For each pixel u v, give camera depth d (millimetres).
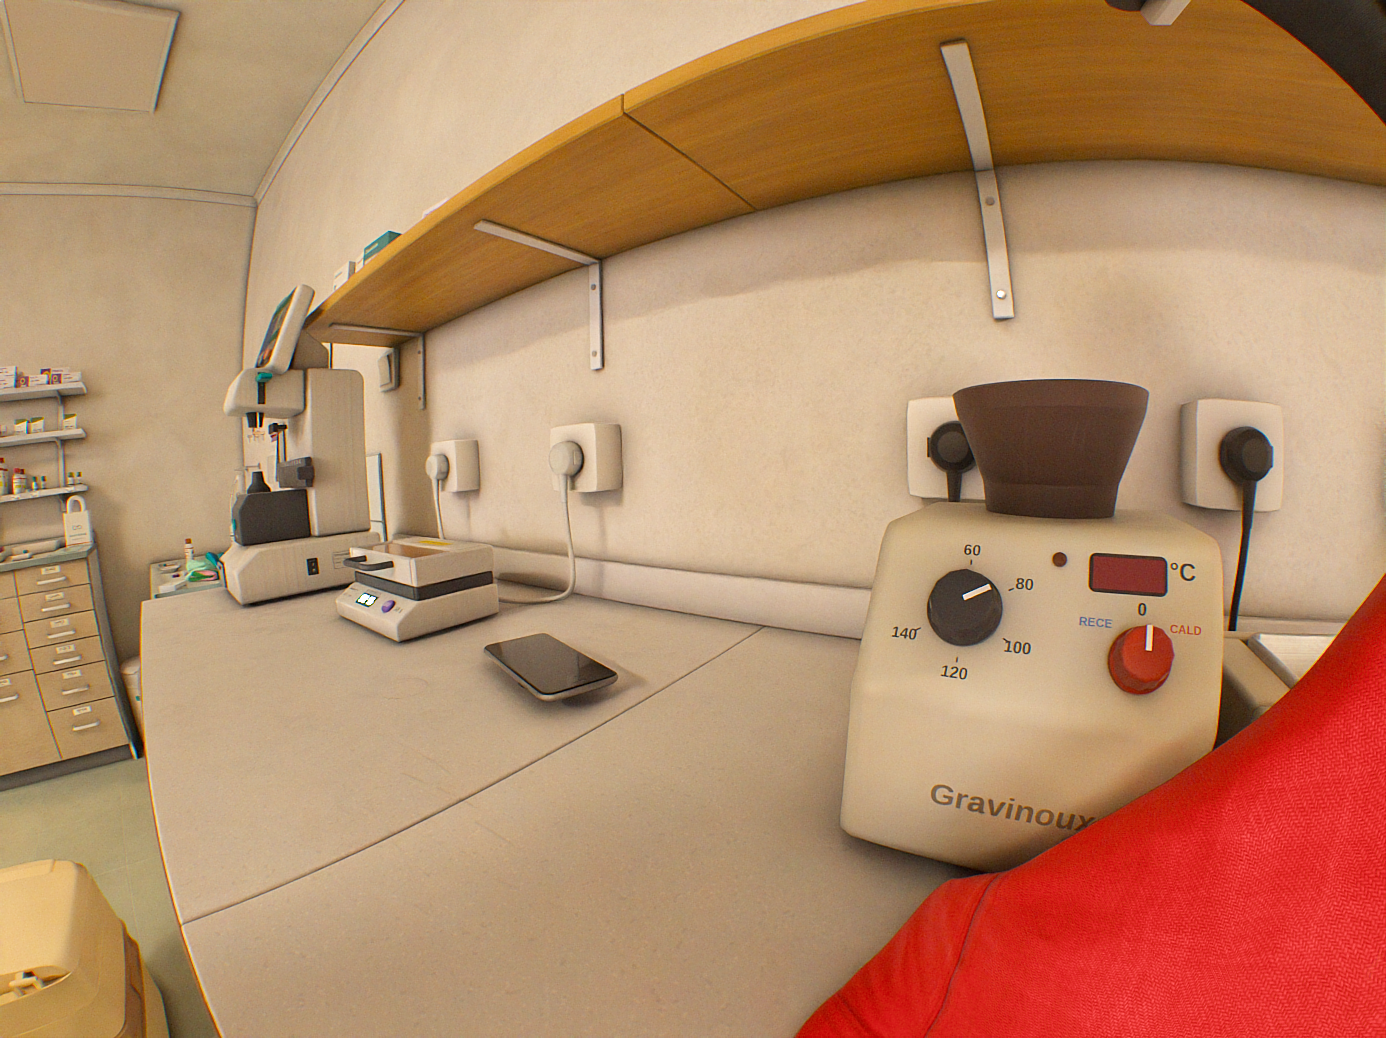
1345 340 206
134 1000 353
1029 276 379
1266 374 266
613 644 512
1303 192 198
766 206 499
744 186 456
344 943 143
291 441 777
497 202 454
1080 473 198
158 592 1209
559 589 733
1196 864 55
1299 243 217
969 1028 83
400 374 980
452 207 460
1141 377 337
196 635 481
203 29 736
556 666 407
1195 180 268
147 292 1552
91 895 416
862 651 210
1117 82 211
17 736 847
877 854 207
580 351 680
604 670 399
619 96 329
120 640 1559
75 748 1082
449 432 884
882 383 470
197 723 288
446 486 823
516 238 538
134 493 1635
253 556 622
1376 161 118
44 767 948
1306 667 164
